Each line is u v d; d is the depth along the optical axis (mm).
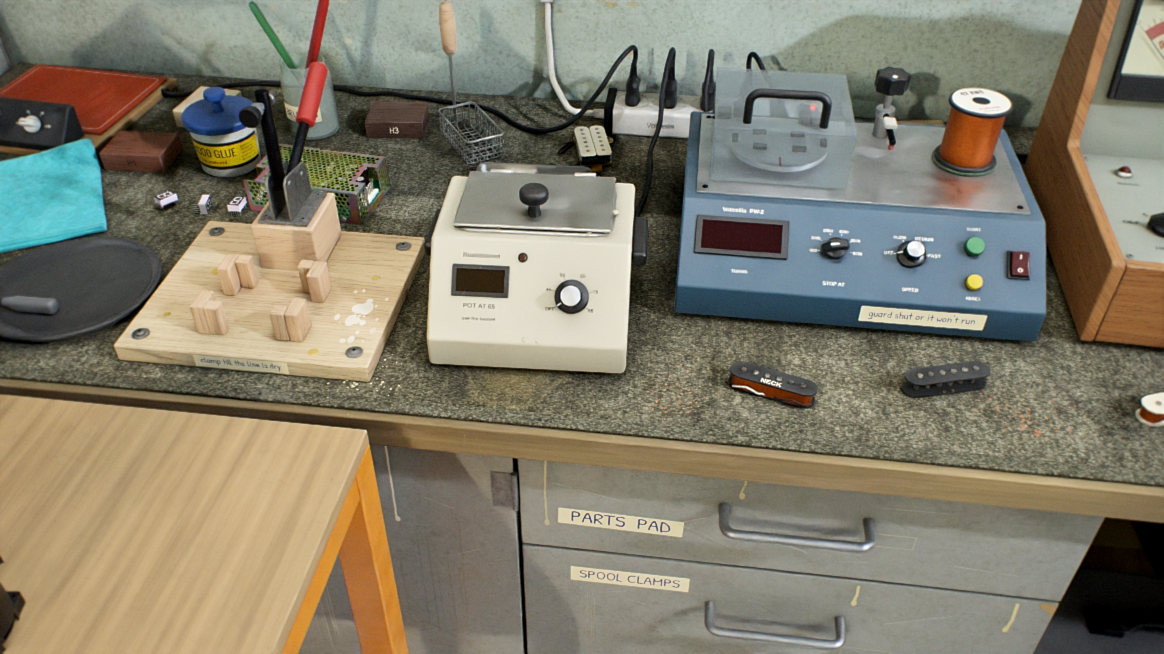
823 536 911
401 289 933
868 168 963
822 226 908
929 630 980
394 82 1302
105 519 718
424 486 937
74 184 1093
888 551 913
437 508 956
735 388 852
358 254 976
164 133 1156
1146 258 857
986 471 787
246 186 1051
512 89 1287
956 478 786
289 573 681
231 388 851
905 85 966
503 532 967
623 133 1204
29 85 1267
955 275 888
